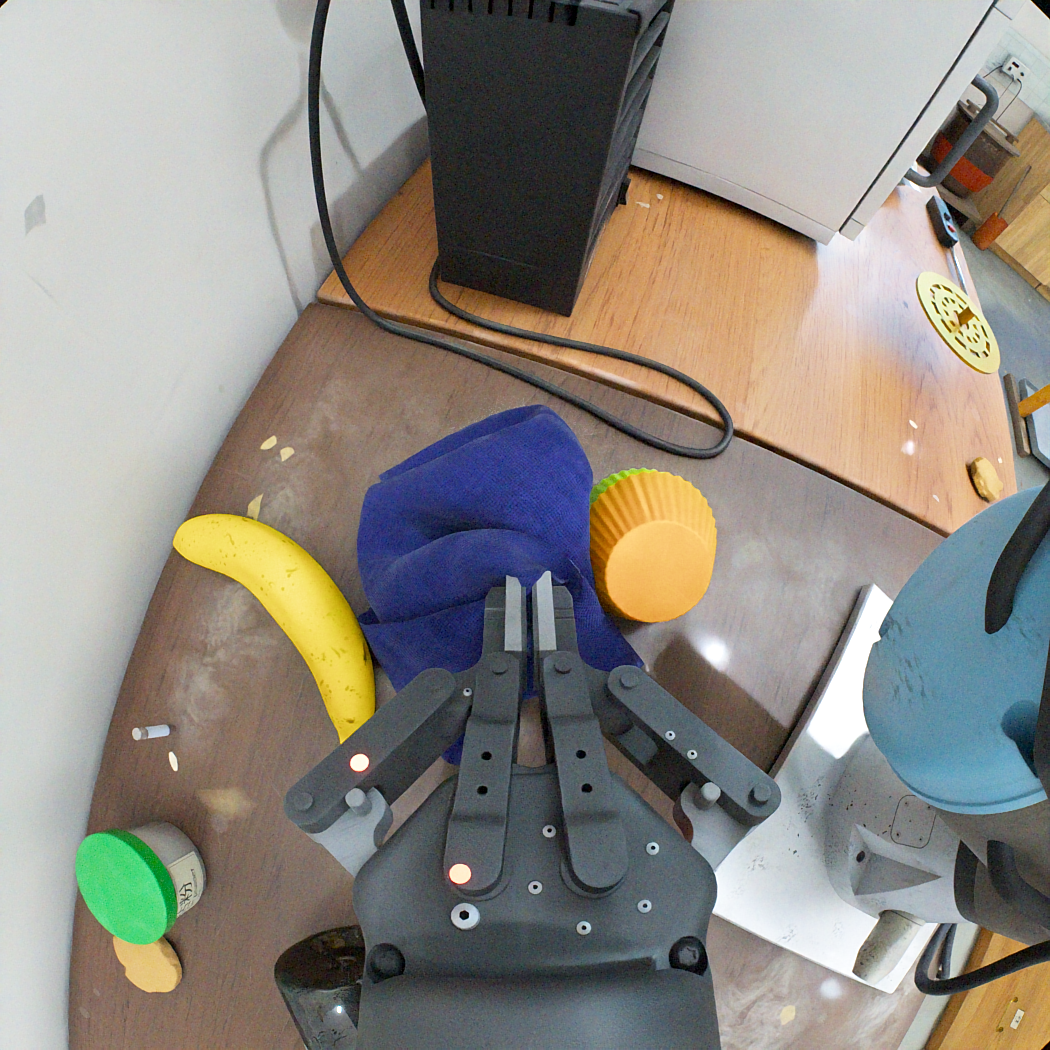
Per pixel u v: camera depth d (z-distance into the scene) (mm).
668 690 234
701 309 304
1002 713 60
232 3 107
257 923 183
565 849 93
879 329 320
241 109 154
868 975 137
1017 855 59
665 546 189
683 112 271
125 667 220
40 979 123
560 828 98
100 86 85
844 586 255
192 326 200
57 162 89
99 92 86
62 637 168
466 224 242
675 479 209
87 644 186
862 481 276
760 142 269
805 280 326
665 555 190
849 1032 168
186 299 188
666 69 241
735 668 238
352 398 267
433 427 265
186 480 240
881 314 326
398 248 303
